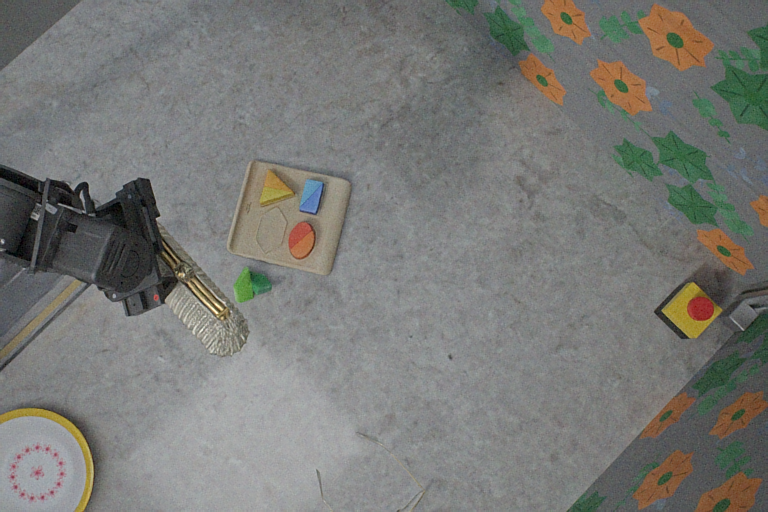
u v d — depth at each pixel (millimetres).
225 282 1244
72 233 638
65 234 641
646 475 1062
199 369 1222
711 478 908
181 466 1199
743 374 1076
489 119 1290
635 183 1274
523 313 1239
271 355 1226
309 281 1245
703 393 1135
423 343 1231
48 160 1274
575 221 1264
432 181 1273
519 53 1256
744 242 1154
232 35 1311
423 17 1318
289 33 1312
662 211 1267
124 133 1282
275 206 1252
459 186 1272
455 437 1208
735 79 892
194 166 1274
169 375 1220
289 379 1221
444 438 1208
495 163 1278
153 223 774
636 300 1244
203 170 1273
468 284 1246
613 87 1111
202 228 1258
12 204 601
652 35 950
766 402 953
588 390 1221
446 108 1293
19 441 1195
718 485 882
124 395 1215
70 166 1273
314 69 1302
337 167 1275
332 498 1193
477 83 1300
